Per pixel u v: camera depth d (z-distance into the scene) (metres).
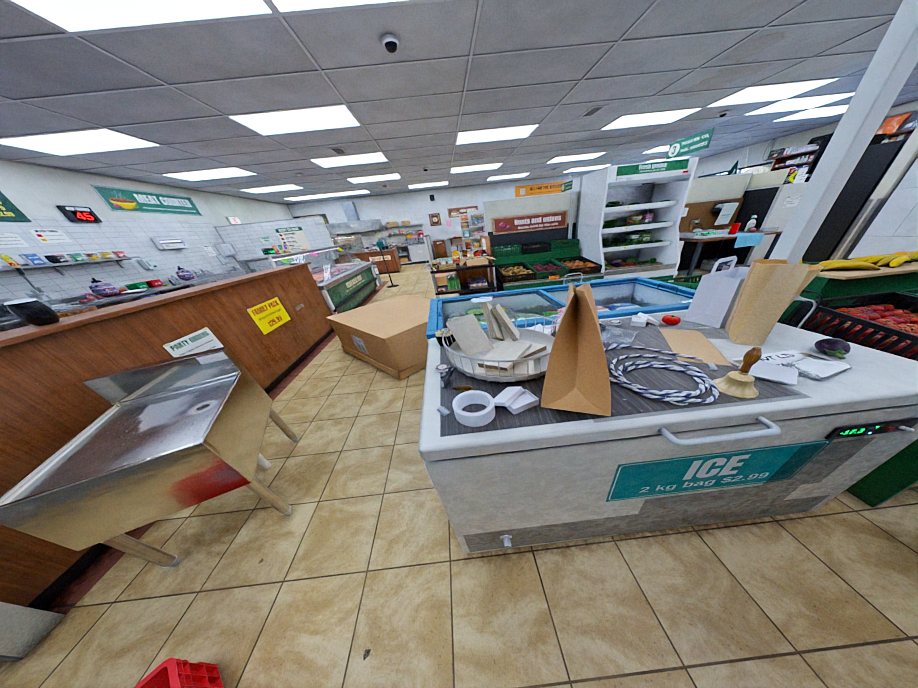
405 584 0.889
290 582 0.927
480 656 0.725
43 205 3.295
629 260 3.810
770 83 3.217
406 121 3.180
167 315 1.467
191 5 1.412
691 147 4.063
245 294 2.048
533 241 3.757
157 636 0.829
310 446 1.535
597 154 6.107
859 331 0.927
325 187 6.614
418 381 2.082
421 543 1.001
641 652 0.703
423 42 1.880
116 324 1.241
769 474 0.739
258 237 5.908
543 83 2.635
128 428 0.951
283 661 0.752
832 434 0.631
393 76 2.251
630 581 0.840
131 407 1.085
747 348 0.794
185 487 0.857
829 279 1.098
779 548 0.880
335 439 1.569
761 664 0.666
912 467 0.855
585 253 3.549
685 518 0.883
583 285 0.611
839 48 2.570
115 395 1.083
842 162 0.784
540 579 0.866
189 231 5.141
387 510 1.134
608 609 0.786
